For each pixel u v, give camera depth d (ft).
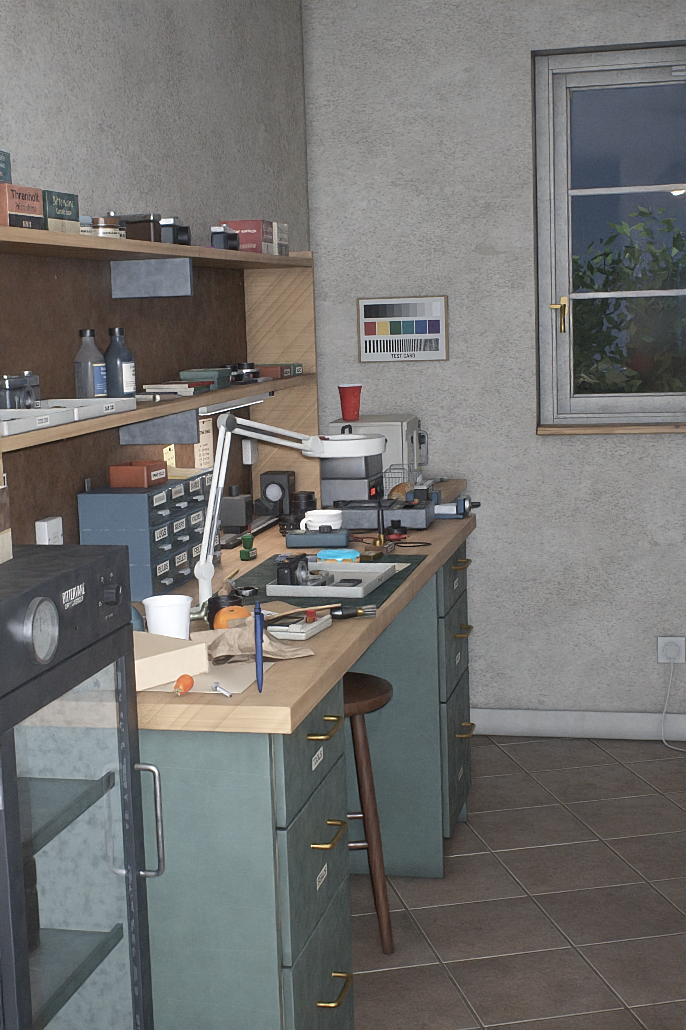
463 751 13.082
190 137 12.181
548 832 13.292
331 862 8.172
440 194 15.709
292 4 15.388
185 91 12.062
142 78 11.101
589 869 12.395
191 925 7.360
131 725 7.007
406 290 15.926
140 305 10.897
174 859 7.332
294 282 13.369
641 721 15.960
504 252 15.644
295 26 15.505
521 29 15.300
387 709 12.210
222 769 7.210
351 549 10.769
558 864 12.528
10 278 8.790
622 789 14.393
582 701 16.111
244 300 13.485
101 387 9.283
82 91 9.989
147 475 9.922
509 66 15.376
